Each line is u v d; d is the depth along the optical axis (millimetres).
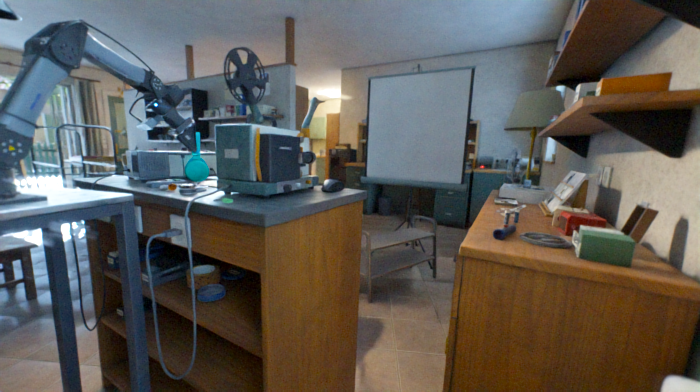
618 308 618
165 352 1014
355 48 4301
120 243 745
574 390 678
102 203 679
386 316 1864
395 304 2016
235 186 801
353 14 3235
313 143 9176
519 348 725
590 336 649
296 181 893
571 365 674
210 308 887
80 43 721
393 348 1557
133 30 3896
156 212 850
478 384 788
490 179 3951
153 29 3833
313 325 835
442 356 1505
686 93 598
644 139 737
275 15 3314
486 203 1436
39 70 665
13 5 3353
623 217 994
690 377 586
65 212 614
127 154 1090
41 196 627
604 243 654
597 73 1440
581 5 956
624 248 637
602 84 729
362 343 1592
